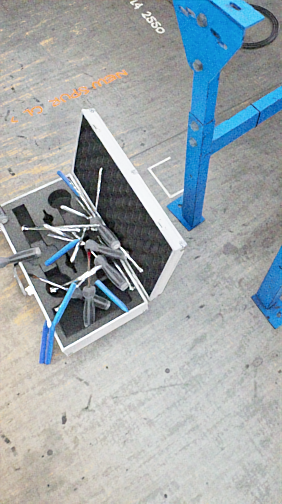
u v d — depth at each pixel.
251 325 1.130
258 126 1.443
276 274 0.996
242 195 1.313
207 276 1.185
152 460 0.973
